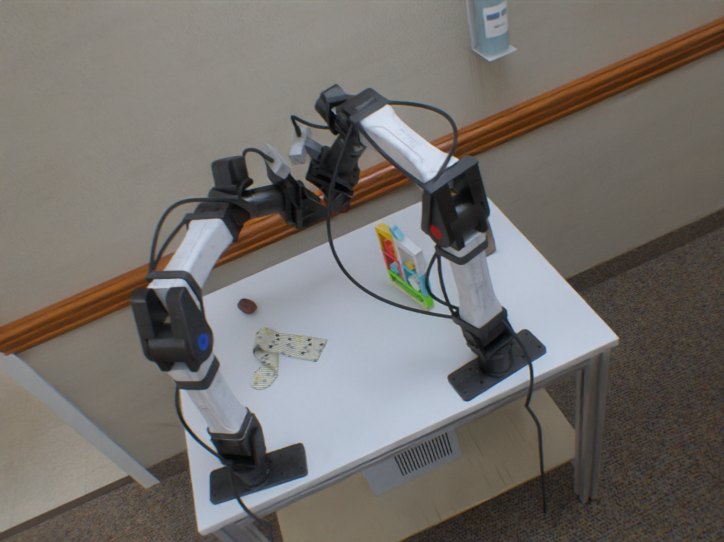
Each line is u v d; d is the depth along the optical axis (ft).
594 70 5.262
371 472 5.049
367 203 5.390
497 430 5.496
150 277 2.907
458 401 3.705
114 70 3.971
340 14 4.222
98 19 3.747
